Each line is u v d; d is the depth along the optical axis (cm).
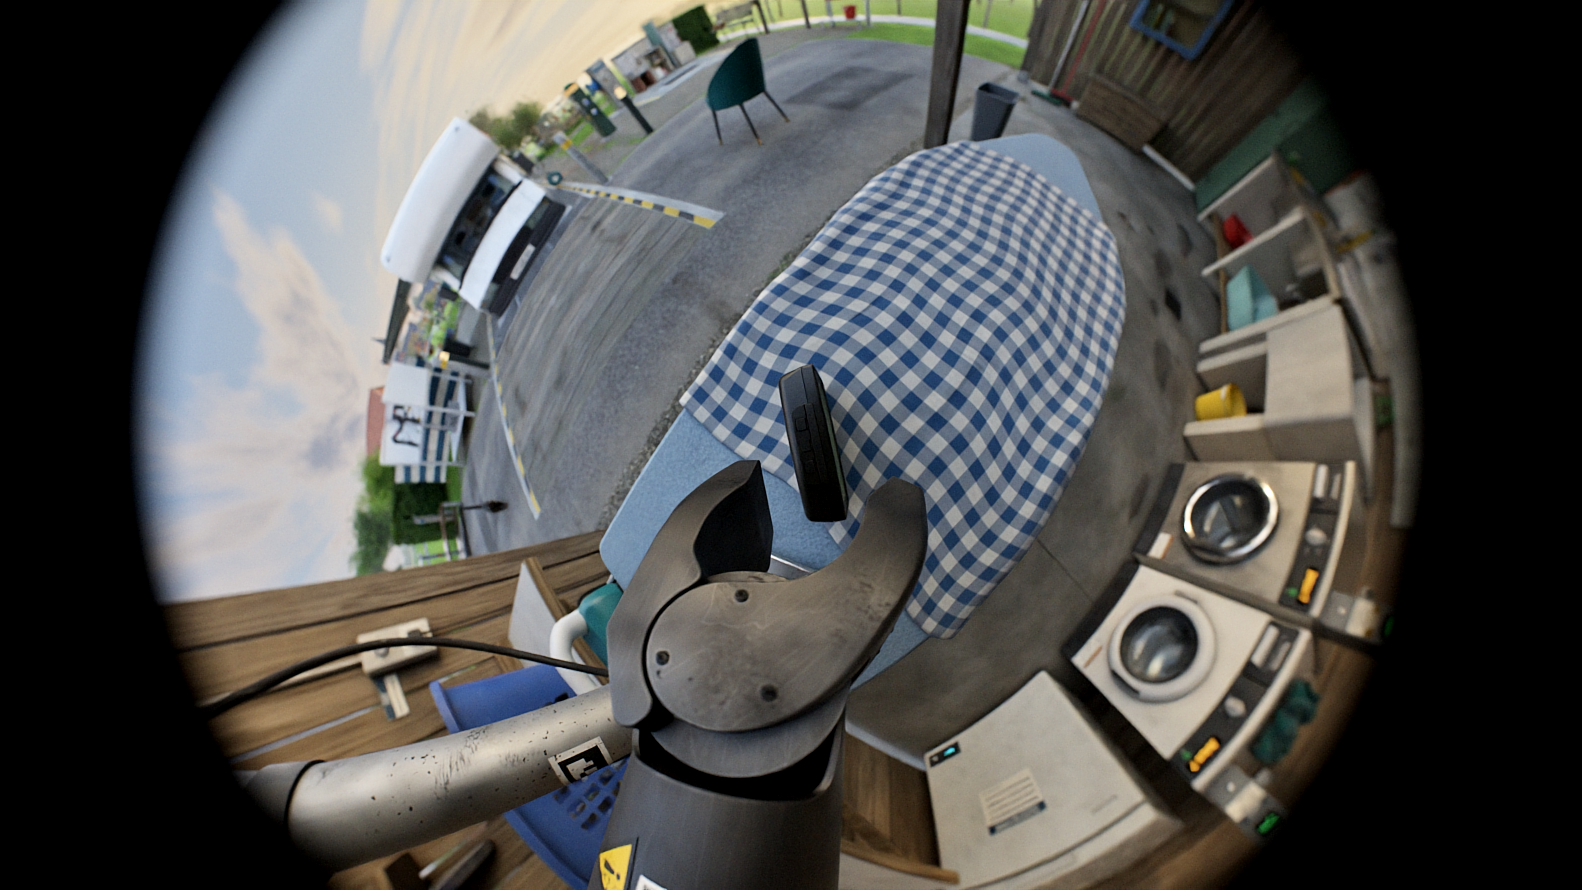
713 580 8.2
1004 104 57.5
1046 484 17.8
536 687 23.5
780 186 135.6
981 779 35.0
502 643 38.9
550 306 197.8
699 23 210.2
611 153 238.5
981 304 21.7
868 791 48.8
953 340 22.4
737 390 28.0
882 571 6.6
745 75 90.7
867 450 23.8
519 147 481.1
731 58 75.6
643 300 152.7
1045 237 19.1
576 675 17.9
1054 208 18.4
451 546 318.4
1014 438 19.7
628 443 142.0
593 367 159.9
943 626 19.2
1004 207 21.0
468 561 48.6
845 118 131.0
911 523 8.3
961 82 103.6
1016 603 76.9
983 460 20.5
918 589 20.7
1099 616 52.9
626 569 30.2
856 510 23.4
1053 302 18.8
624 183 197.1
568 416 163.7
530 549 75.6
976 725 63.4
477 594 43.9
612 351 155.3
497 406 220.0
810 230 125.5
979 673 74.9
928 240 23.8
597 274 176.4
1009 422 20.0
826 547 23.9
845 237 26.5
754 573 8.4
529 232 215.4
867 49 141.3
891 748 77.4
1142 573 43.1
